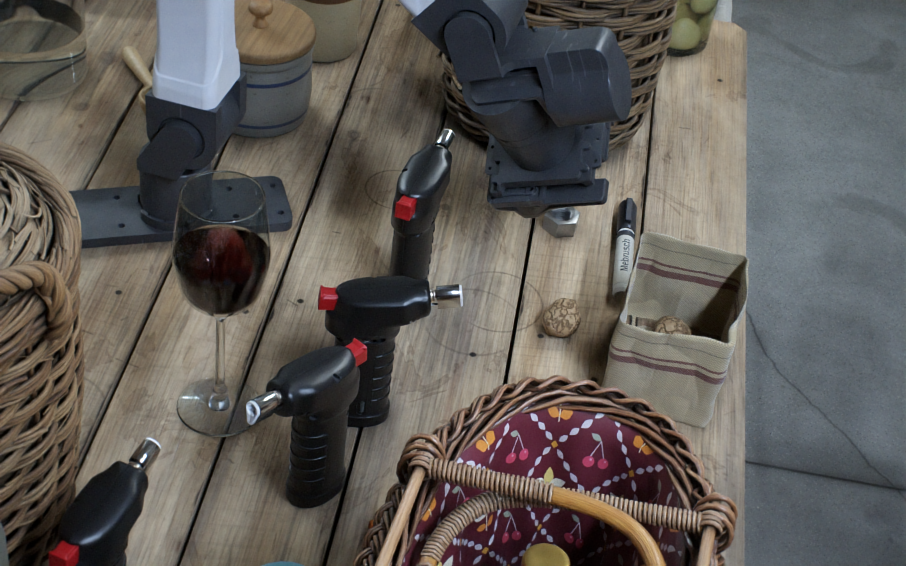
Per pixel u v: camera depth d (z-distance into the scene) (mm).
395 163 1500
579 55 1162
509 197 1306
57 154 1452
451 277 1382
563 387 943
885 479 2452
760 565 2291
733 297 1332
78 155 1455
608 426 940
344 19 1586
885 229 2949
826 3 3580
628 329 1224
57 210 982
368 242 1405
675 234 1464
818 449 2486
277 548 1132
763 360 2631
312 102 1561
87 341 1271
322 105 1559
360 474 1195
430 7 1155
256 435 1213
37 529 1040
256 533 1140
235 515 1151
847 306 2764
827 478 2439
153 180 1343
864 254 2883
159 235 1369
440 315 1342
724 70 1692
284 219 1401
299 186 1456
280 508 1161
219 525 1142
